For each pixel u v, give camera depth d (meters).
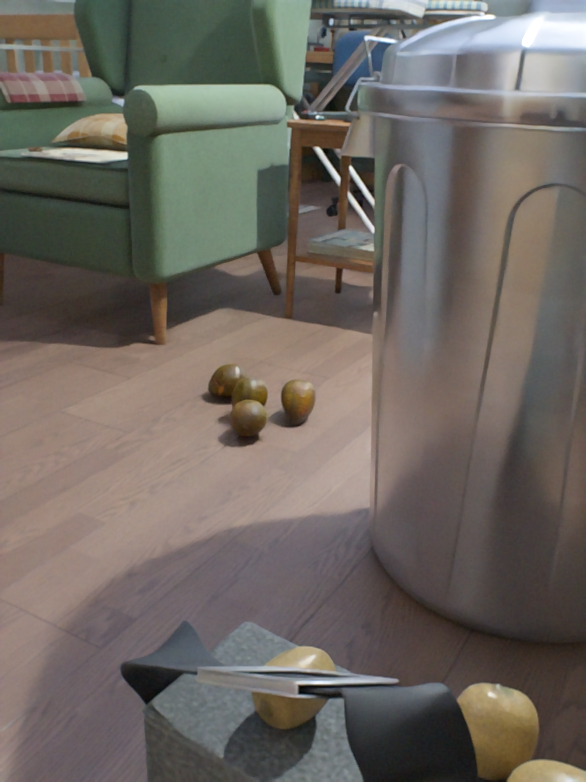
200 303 2.405
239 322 2.238
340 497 1.341
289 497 1.336
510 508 0.921
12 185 2.086
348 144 1.015
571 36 0.739
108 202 1.951
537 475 0.894
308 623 1.035
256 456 1.473
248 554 1.177
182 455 1.468
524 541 0.934
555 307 0.811
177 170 1.871
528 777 0.380
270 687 0.338
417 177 0.866
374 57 3.812
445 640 1.011
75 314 2.265
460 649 0.996
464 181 0.810
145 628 1.017
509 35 0.762
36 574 1.117
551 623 0.977
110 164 1.926
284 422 1.617
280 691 0.332
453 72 0.790
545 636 0.988
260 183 2.194
